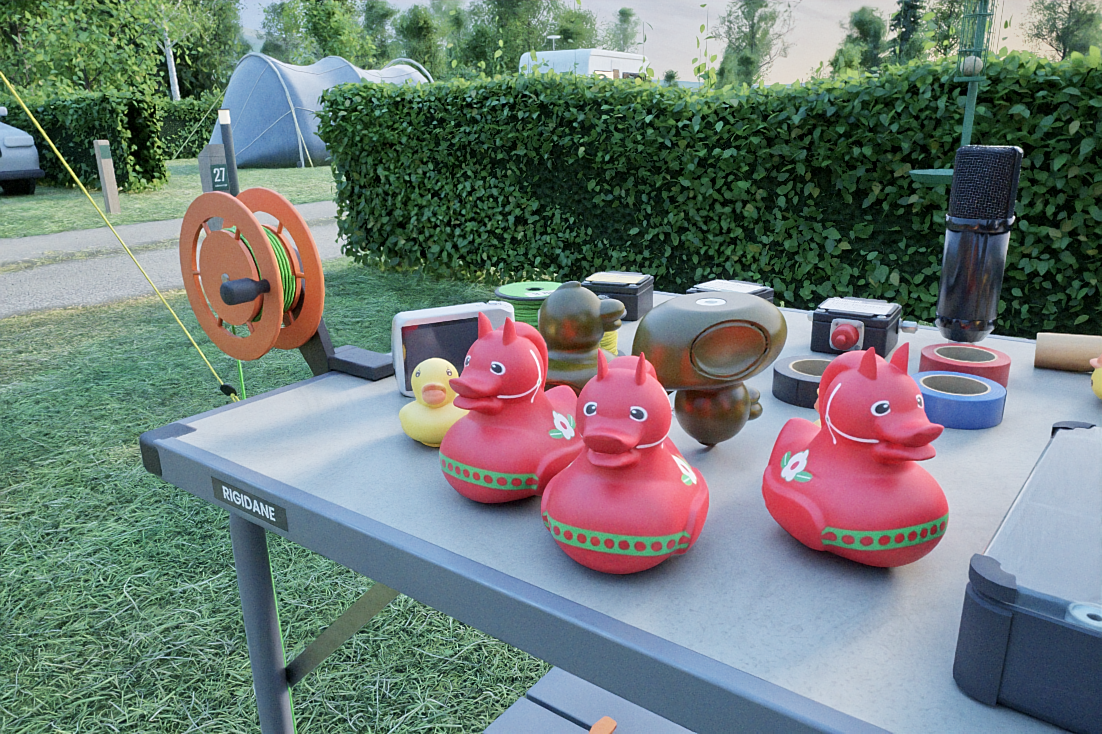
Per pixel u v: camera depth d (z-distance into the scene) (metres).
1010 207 0.600
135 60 18.379
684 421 0.456
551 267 3.792
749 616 0.314
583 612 0.318
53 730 1.256
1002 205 0.599
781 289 3.177
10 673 1.387
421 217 4.241
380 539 0.377
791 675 0.281
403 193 4.223
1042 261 2.603
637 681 0.300
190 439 0.497
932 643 0.296
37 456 2.262
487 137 3.876
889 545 0.325
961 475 0.430
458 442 0.396
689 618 0.314
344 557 0.399
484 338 0.395
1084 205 2.489
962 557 0.352
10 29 25.074
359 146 4.379
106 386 2.829
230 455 0.473
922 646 0.295
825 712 0.263
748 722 0.274
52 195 9.867
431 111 3.918
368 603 0.490
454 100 3.947
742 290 0.712
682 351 0.418
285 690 0.571
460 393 0.383
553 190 3.724
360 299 4.112
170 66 37.658
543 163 3.722
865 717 0.261
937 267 2.846
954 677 0.275
